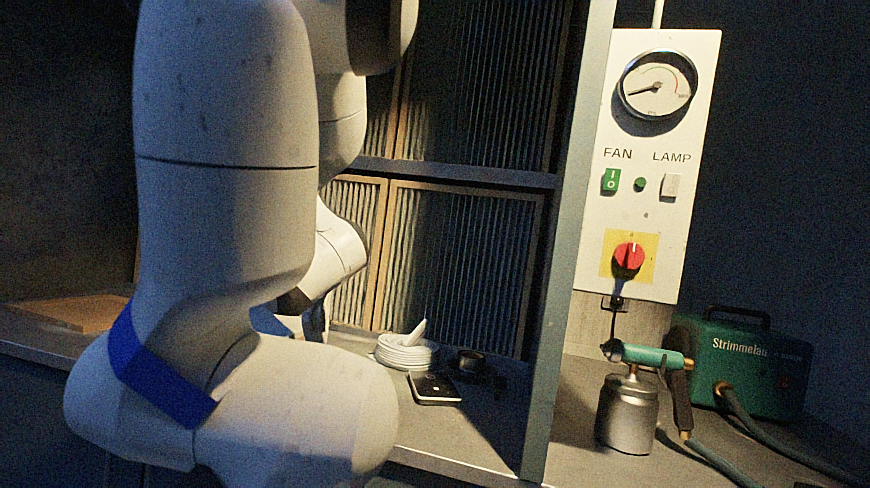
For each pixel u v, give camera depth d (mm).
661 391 1138
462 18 1236
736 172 1284
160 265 245
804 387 972
